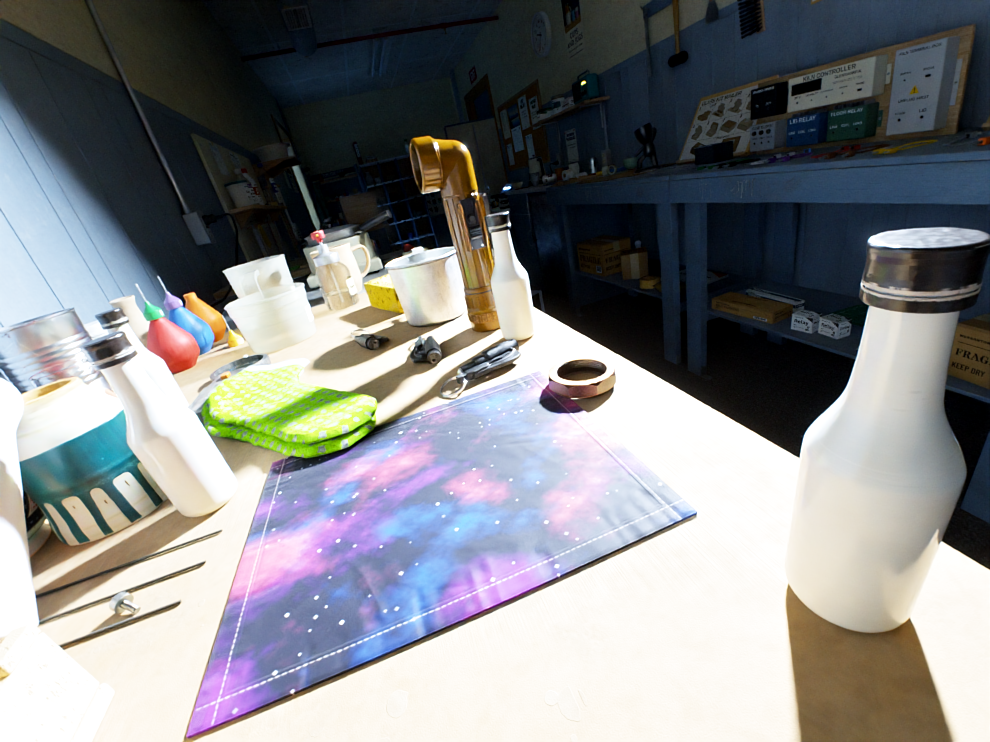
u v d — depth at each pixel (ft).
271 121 13.266
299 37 9.572
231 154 6.747
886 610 0.398
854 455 0.361
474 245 1.437
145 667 0.583
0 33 2.352
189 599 0.685
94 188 2.876
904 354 0.321
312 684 0.511
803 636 0.445
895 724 0.360
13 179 2.161
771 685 0.412
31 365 1.579
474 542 0.664
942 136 3.664
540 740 0.415
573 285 9.706
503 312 1.371
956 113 3.600
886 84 4.027
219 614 0.645
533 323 1.408
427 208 20.277
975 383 3.339
